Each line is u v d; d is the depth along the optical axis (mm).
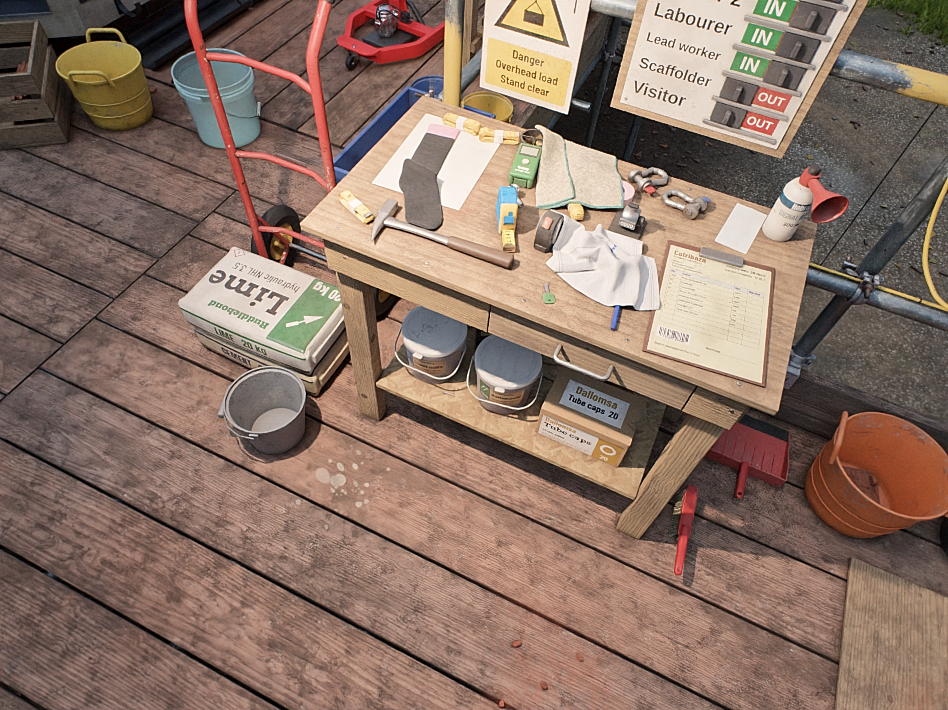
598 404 1622
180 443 1872
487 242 1305
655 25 1289
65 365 2008
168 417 1920
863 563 1768
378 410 1900
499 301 1212
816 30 1172
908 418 1812
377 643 1582
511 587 1682
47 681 1494
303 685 1518
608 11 1332
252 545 1707
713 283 1267
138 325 2115
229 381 2009
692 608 1679
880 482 1919
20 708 1460
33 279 2203
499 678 1552
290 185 2575
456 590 1669
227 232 2396
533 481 1866
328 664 1548
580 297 1230
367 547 1722
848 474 1893
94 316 2126
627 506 1733
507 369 1623
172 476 1810
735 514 1844
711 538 1796
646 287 1252
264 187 2558
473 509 1804
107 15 2816
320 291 1928
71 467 1808
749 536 1810
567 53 1429
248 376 1816
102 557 1666
